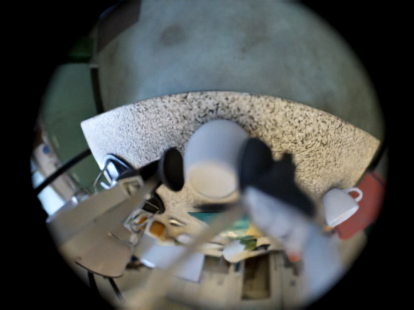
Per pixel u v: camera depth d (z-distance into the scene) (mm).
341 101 403
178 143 120
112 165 191
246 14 289
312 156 91
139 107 102
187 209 206
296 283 1111
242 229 134
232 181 61
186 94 89
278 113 80
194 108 94
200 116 98
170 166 93
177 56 562
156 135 119
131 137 130
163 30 421
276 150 100
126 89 752
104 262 56
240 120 92
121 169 186
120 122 119
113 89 758
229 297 1584
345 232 166
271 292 1436
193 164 59
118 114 112
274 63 475
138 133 123
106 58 530
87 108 650
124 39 430
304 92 515
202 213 160
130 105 103
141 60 583
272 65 488
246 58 506
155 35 446
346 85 305
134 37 435
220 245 340
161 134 117
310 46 290
